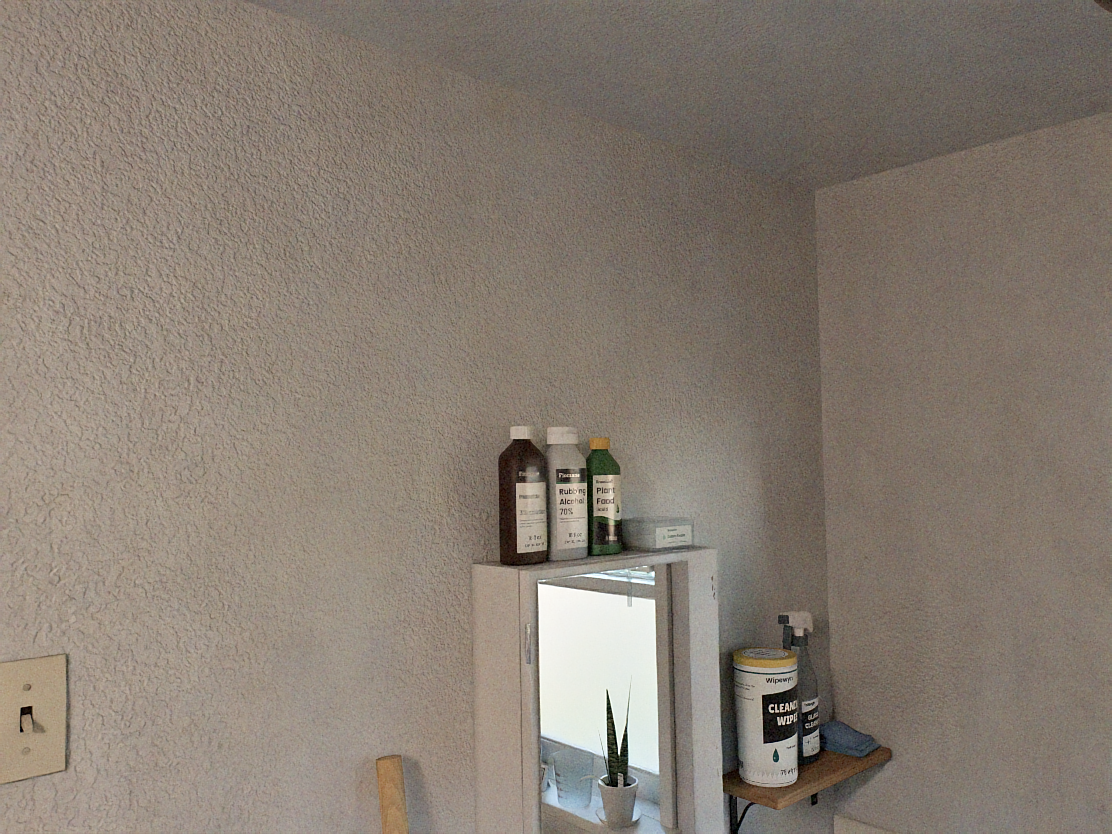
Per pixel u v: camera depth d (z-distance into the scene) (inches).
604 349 55.50
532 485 47.10
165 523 37.68
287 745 40.75
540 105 52.93
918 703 65.07
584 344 54.38
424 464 46.36
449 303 47.89
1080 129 57.68
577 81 50.53
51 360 35.13
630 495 56.41
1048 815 58.40
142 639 36.86
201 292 39.15
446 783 46.32
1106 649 56.05
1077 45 47.21
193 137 39.24
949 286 63.89
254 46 41.31
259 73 41.41
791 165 65.89
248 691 39.68
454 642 47.06
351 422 43.69
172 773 37.39
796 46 46.71
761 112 55.60
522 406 50.91
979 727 61.79
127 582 36.59
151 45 38.24
